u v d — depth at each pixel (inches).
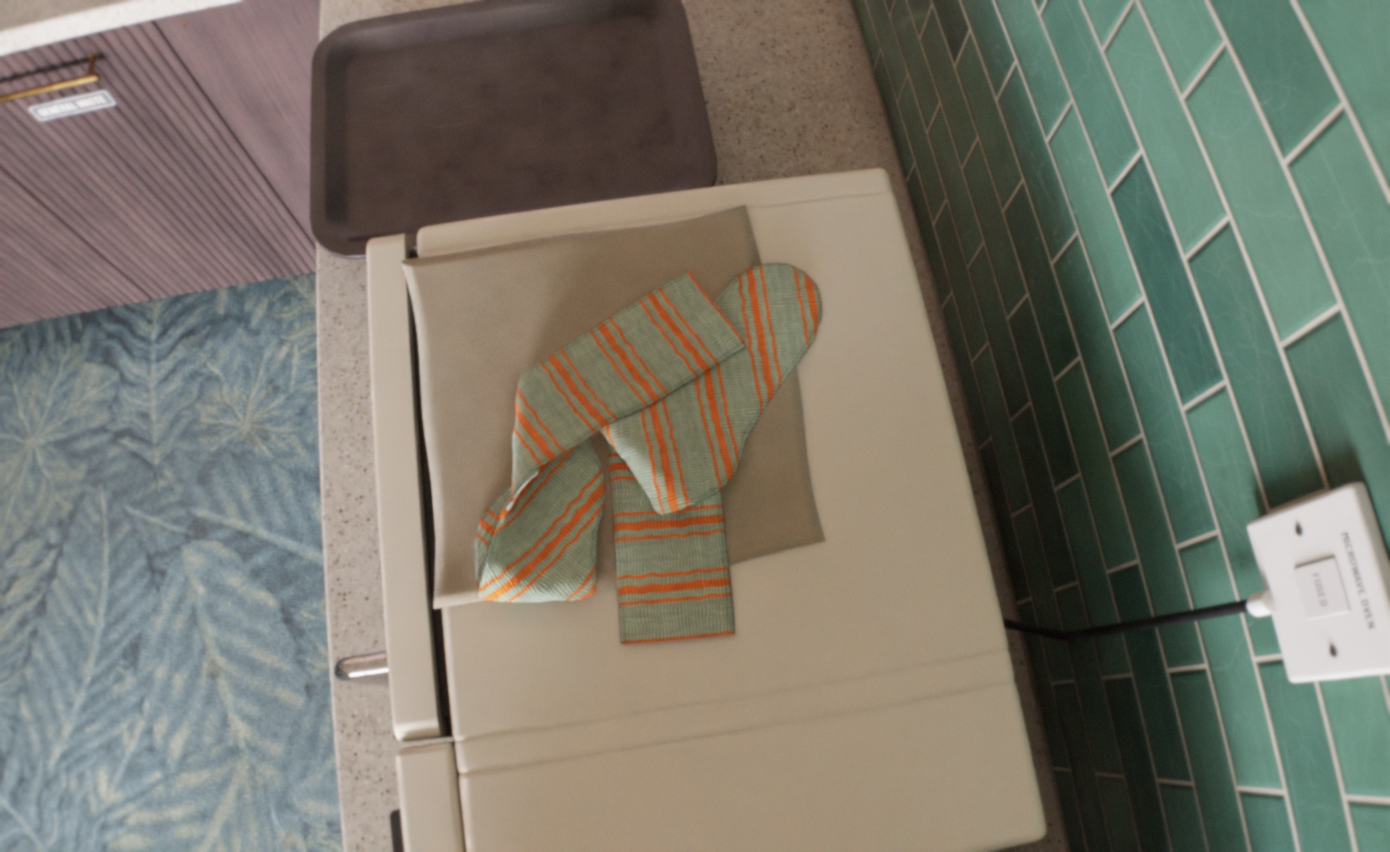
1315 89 14.46
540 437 21.83
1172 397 20.73
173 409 71.62
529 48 37.61
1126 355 22.56
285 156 56.65
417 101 36.71
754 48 39.74
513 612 21.31
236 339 73.61
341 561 32.38
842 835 19.83
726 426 22.57
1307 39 14.39
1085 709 27.38
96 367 72.70
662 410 22.58
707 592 21.36
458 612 21.29
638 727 20.53
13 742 62.94
